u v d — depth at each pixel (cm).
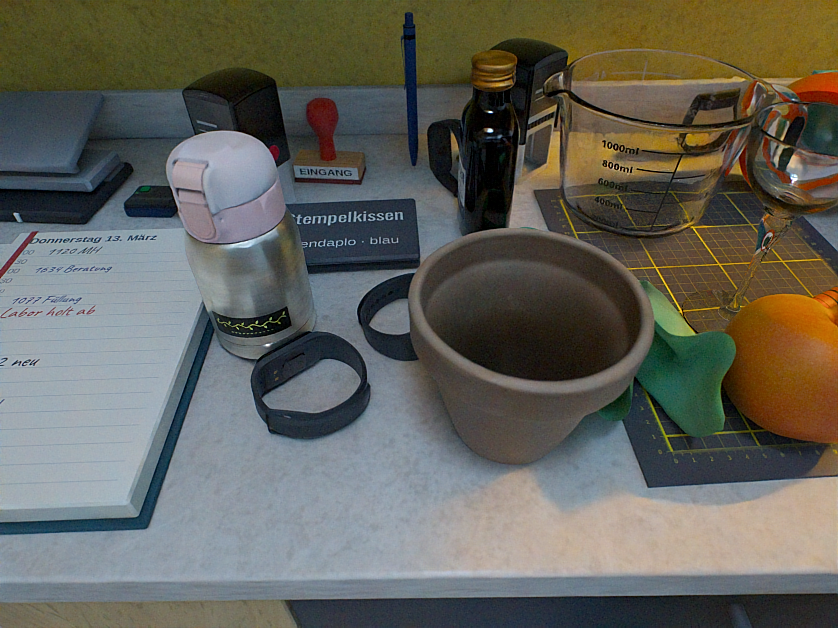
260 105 43.1
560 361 32.1
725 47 55.6
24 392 32.6
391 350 35.8
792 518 28.3
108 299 38.5
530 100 46.5
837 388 26.5
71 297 38.8
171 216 49.0
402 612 36.0
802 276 41.7
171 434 32.2
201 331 37.6
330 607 35.3
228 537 28.0
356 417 32.7
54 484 28.2
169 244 43.1
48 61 56.2
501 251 30.6
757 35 54.9
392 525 28.4
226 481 30.3
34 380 33.3
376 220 45.6
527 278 31.2
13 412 31.6
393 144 58.7
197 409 33.9
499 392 22.7
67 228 48.3
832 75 44.8
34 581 26.8
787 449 30.9
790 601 35.0
